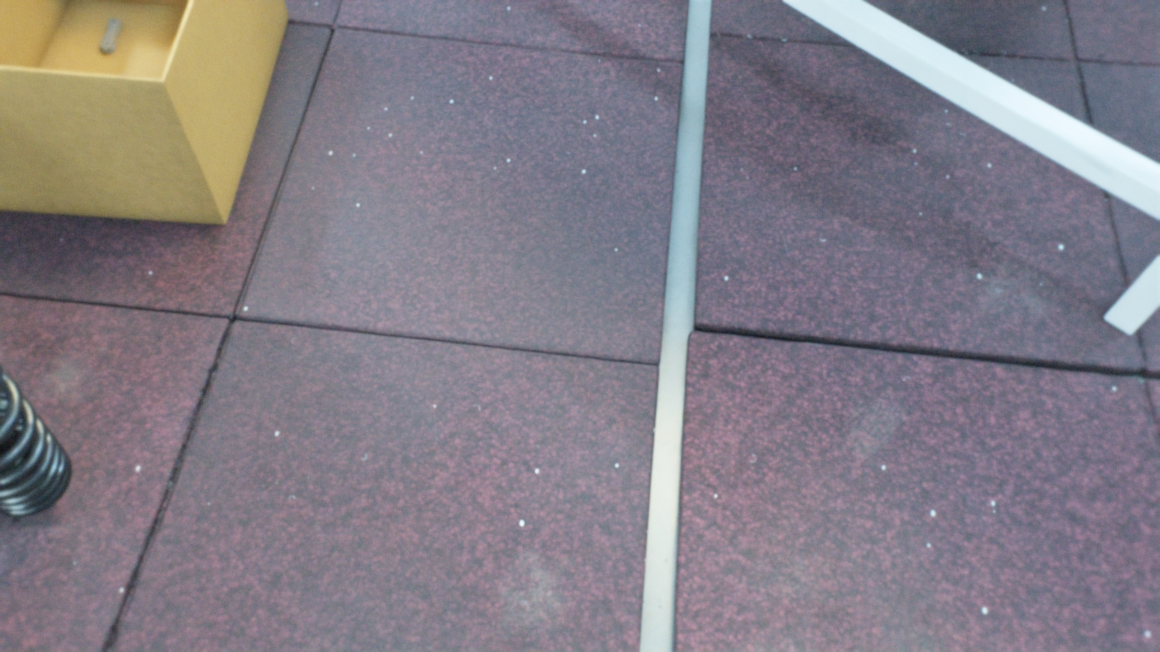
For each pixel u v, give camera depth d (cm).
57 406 112.7
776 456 110.9
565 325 119.7
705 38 150.0
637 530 105.9
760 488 108.8
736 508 107.5
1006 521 107.5
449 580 102.7
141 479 108.2
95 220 126.8
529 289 122.4
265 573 102.9
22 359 115.9
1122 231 128.8
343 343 117.7
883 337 119.6
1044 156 135.5
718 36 147.8
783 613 101.6
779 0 151.6
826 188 132.0
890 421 113.6
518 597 101.9
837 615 101.7
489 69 142.8
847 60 144.9
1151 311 116.4
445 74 142.1
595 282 123.2
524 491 108.0
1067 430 113.5
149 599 101.4
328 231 126.6
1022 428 113.5
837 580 103.6
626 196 130.7
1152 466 111.4
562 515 106.7
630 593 102.3
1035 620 102.1
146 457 109.6
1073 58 146.0
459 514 106.5
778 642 100.1
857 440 112.2
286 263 123.8
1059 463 111.3
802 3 124.8
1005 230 128.6
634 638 100.0
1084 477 110.5
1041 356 118.7
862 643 100.3
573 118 138.0
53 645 99.1
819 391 115.4
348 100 139.0
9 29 133.1
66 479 100.2
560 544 104.9
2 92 110.0
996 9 150.9
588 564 103.8
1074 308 122.4
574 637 99.9
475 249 125.6
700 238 127.2
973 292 123.4
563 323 119.8
